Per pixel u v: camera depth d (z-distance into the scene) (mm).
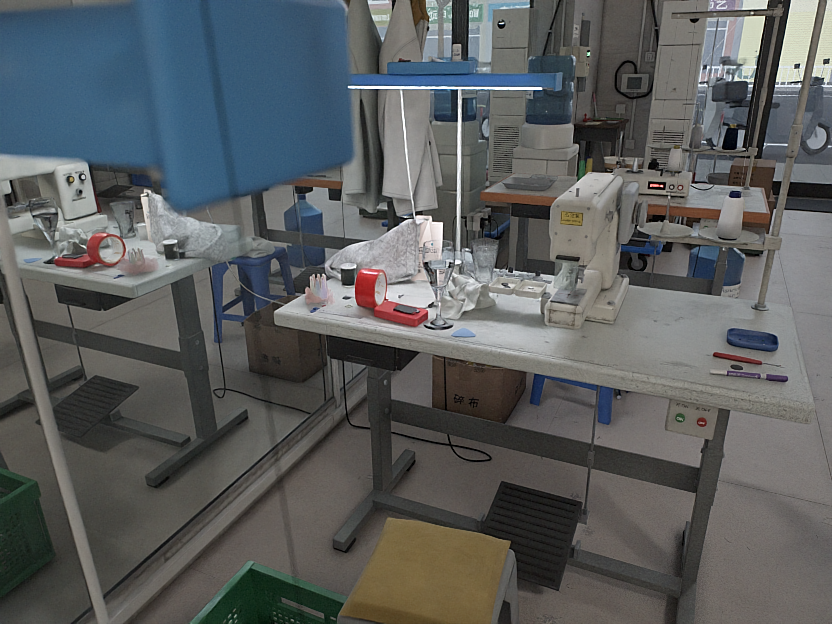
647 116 6495
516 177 3116
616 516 1994
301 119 138
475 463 2263
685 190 2741
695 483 1617
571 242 1309
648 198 2765
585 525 1958
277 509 2049
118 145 114
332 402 2451
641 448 2332
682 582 1685
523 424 2495
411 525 1268
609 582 1747
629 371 1278
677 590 1630
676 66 5751
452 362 2438
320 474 2217
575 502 1852
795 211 5671
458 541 1224
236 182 122
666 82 5830
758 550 1850
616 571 1692
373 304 1570
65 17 129
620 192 1537
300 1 132
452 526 1877
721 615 1639
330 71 145
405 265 1765
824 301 3653
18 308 273
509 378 2431
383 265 1776
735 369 1277
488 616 1080
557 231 1313
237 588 1411
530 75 1446
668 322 1504
